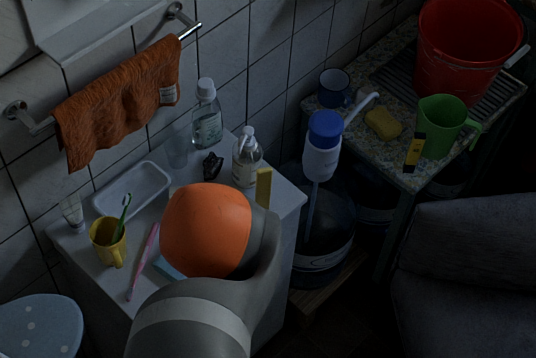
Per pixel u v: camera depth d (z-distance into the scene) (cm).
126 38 142.9
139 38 145.7
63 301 147.4
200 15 155.7
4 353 141.4
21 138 138.8
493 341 186.4
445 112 204.0
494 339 186.6
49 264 173.2
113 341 187.0
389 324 241.0
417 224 183.2
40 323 144.8
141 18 130.5
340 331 239.0
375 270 243.7
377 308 227.6
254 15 171.2
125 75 136.5
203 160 171.2
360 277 249.8
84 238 161.0
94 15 129.8
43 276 174.4
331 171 192.1
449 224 180.9
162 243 94.3
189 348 77.0
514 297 195.0
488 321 189.6
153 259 158.8
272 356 233.7
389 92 219.0
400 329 203.3
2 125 133.1
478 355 185.0
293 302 226.4
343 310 243.0
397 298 203.5
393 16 230.4
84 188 164.0
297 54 198.9
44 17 123.3
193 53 162.5
